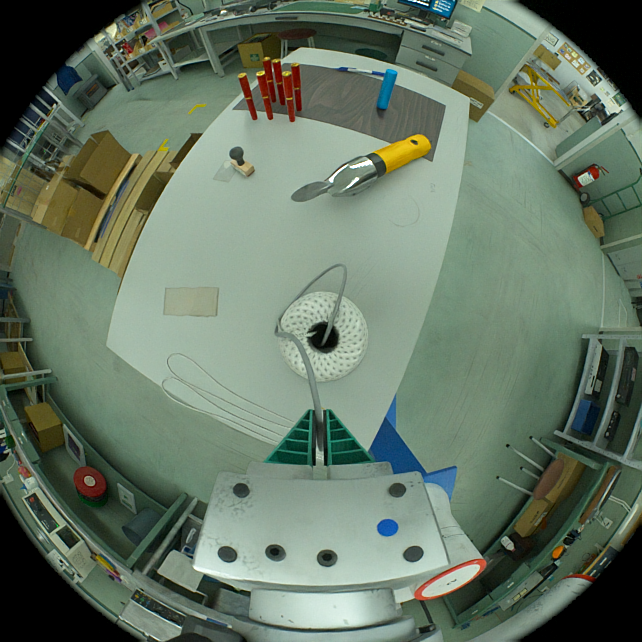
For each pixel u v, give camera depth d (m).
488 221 1.225
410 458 0.505
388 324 0.327
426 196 0.335
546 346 1.223
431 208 0.334
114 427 1.105
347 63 0.341
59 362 1.086
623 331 0.915
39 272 1.081
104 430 1.098
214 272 0.321
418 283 0.330
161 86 1.175
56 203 0.590
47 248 1.092
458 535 0.220
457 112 0.346
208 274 0.320
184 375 0.315
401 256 0.330
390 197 0.332
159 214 0.319
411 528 0.053
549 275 1.238
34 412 0.673
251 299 0.322
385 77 0.252
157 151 1.162
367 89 0.338
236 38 0.988
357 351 0.240
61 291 1.103
